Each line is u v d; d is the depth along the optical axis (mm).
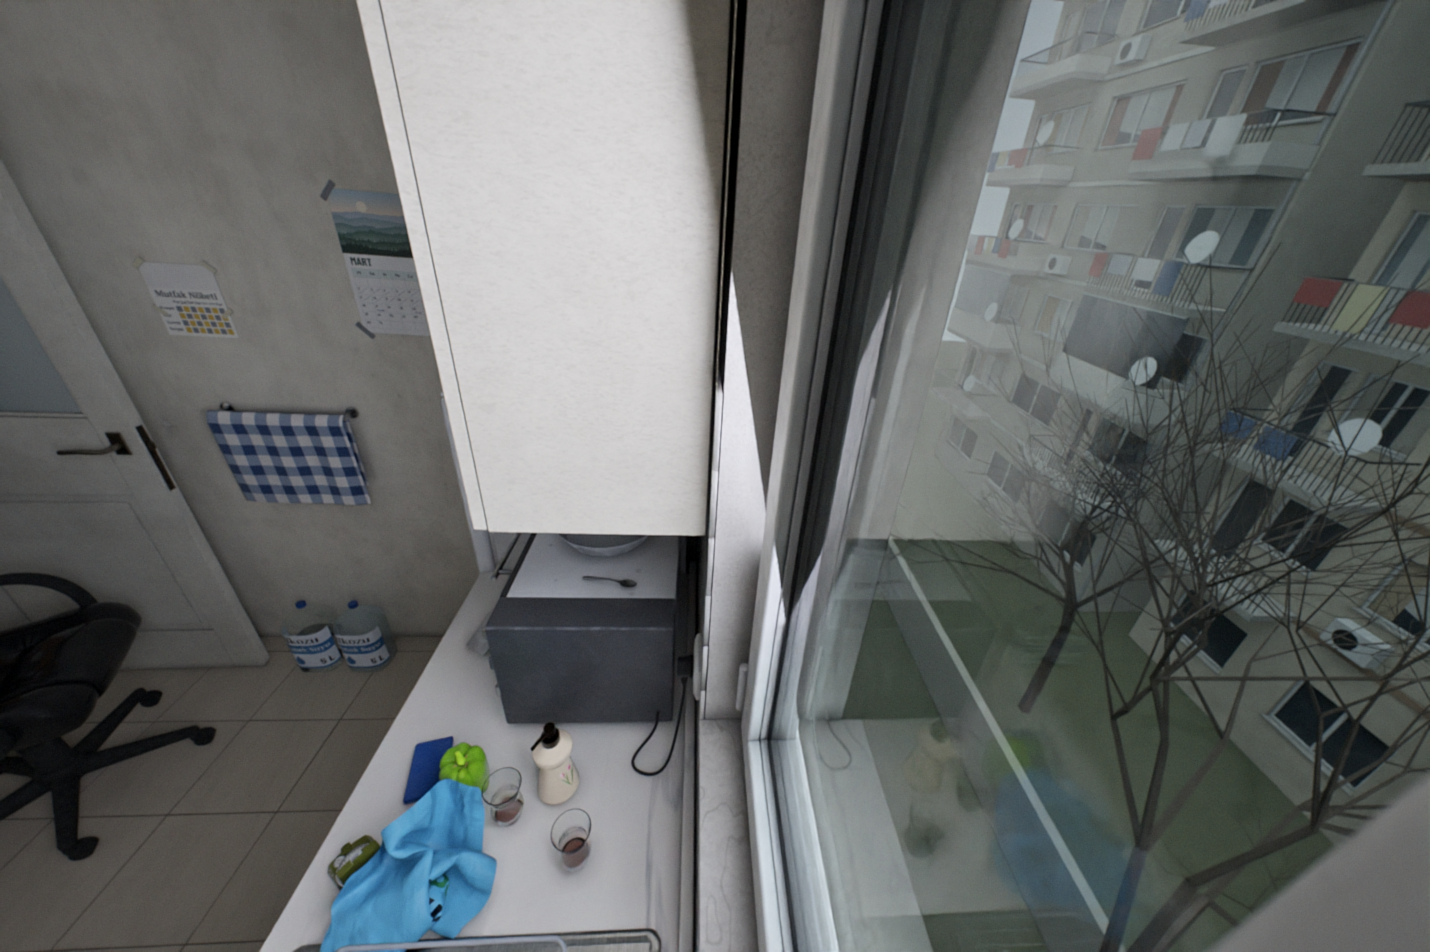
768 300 523
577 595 963
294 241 1515
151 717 1893
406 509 1984
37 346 1468
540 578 998
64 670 1441
